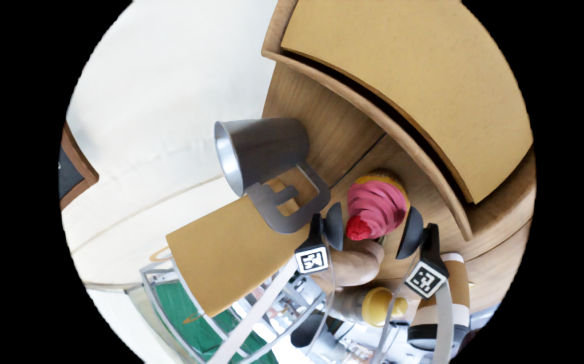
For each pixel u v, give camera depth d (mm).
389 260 145
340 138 145
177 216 398
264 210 123
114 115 72
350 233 83
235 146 106
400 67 53
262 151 126
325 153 169
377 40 53
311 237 76
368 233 84
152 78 97
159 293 742
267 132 133
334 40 73
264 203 127
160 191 280
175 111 180
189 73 142
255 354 233
